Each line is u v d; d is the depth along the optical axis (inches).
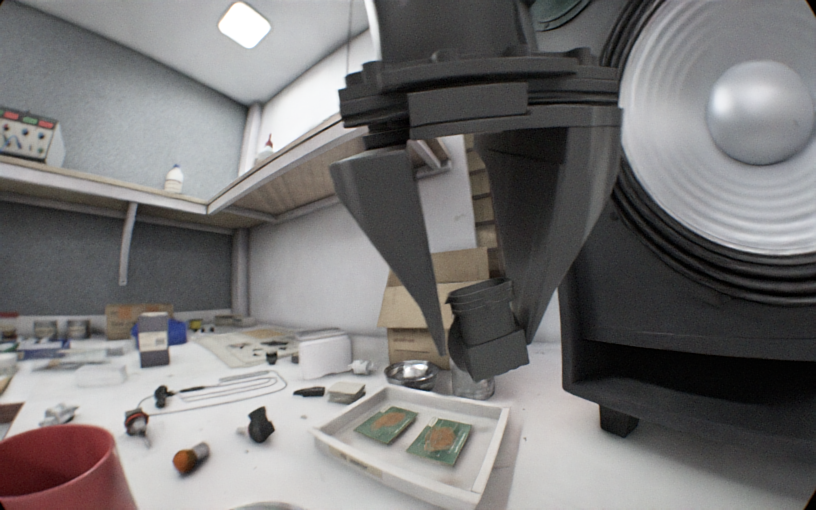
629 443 6.11
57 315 18.90
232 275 48.81
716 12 2.68
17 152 9.62
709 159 4.62
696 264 4.53
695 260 4.59
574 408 9.59
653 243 5.88
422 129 2.03
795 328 2.01
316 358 16.93
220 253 47.25
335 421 9.57
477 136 5.09
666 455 4.77
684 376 5.94
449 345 3.46
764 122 2.66
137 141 31.69
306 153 21.40
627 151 6.54
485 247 24.29
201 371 16.51
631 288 6.77
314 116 42.66
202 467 6.20
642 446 5.69
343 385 13.59
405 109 2.20
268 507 2.21
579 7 6.76
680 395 5.03
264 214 41.01
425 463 7.40
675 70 4.72
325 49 42.09
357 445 8.64
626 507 3.70
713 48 3.42
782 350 2.23
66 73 17.27
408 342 18.89
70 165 21.23
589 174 2.14
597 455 6.15
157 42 28.68
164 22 25.57
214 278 45.45
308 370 16.44
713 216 4.33
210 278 44.66
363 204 2.37
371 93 2.11
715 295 4.10
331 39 39.89
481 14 2.13
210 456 6.94
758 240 3.09
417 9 2.17
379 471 6.66
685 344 4.87
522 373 15.04
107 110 25.70
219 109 47.37
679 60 4.47
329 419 9.45
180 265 39.30
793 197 2.26
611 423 7.08
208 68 39.51
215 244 46.39
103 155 26.27
